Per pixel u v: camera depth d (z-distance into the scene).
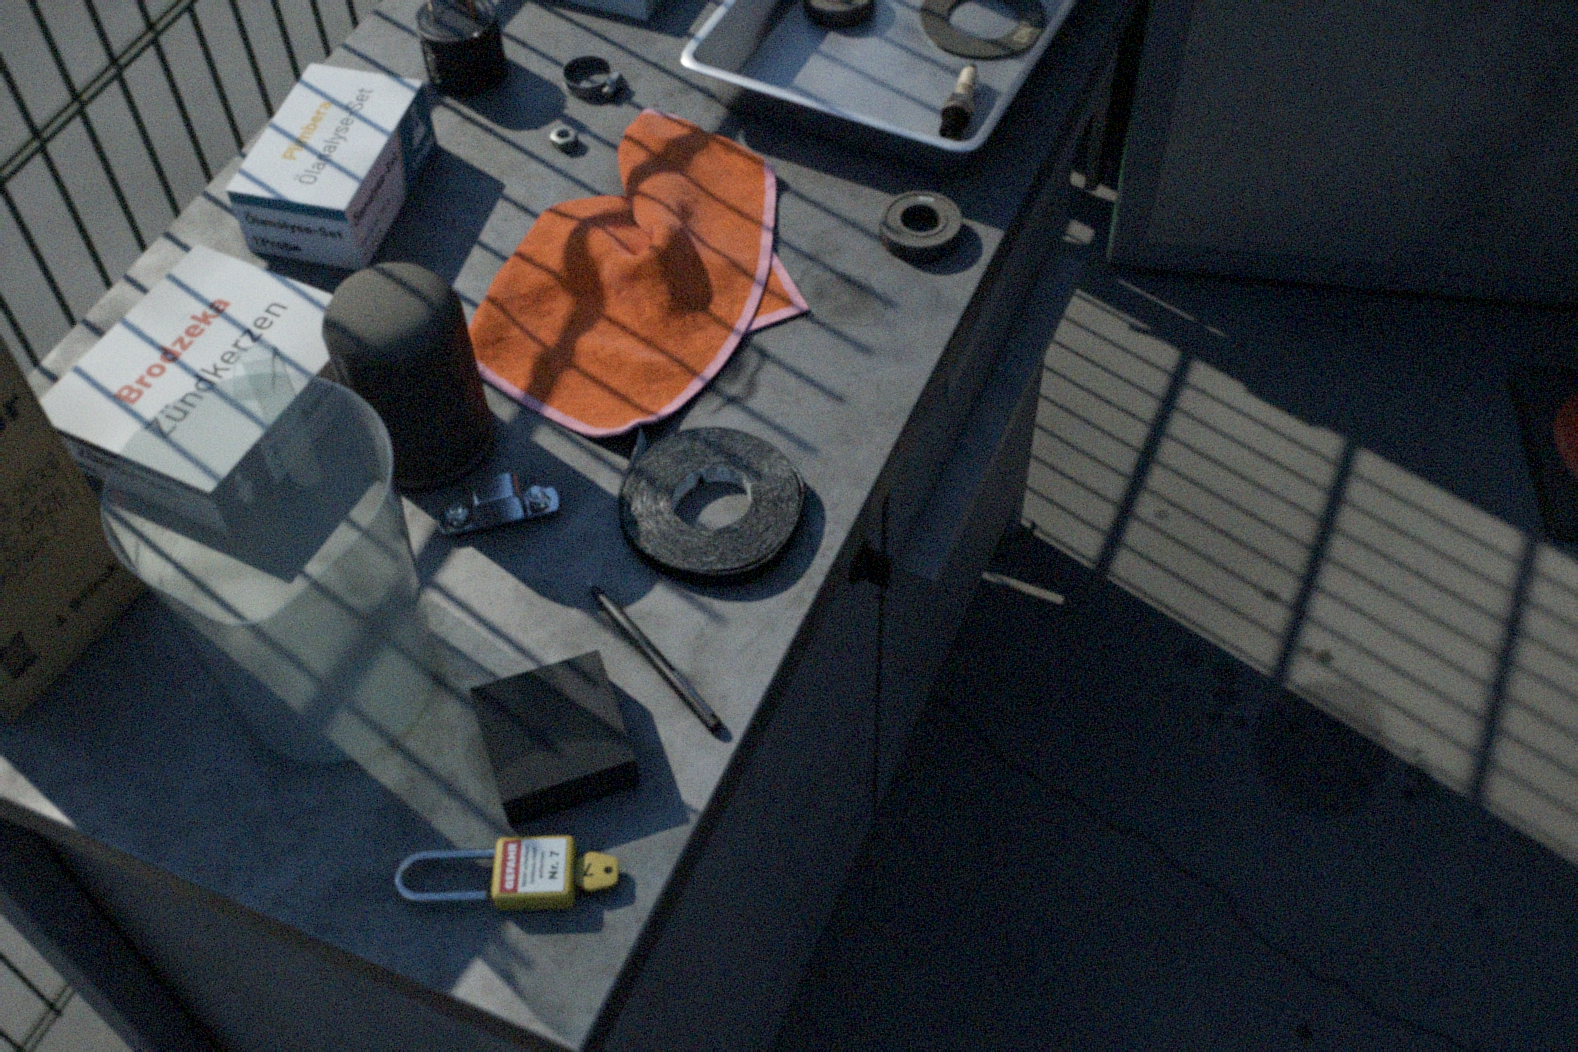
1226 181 2.277
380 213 1.266
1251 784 1.944
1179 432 2.264
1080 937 1.837
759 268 1.243
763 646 1.050
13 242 2.539
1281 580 2.115
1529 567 2.118
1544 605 2.083
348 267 1.259
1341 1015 1.778
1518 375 2.277
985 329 1.494
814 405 1.169
